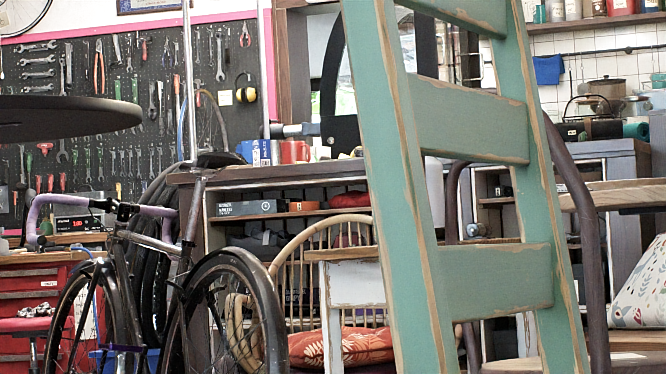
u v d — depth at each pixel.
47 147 9.267
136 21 9.188
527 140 1.438
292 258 4.748
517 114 1.414
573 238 4.934
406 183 1.103
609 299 4.807
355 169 4.919
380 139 1.110
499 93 1.456
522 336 3.678
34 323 6.613
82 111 4.015
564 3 8.356
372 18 1.115
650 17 8.099
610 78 8.155
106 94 9.208
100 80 9.222
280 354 4.022
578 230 5.022
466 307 1.195
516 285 1.322
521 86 1.448
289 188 5.246
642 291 4.376
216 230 5.154
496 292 1.268
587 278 2.531
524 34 1.463
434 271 1.108
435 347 1.092
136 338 4.828
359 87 1.117
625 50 8.285
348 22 1.121
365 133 1.114
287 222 5.312
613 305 4.484
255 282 4.161
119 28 9.179
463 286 1.192
